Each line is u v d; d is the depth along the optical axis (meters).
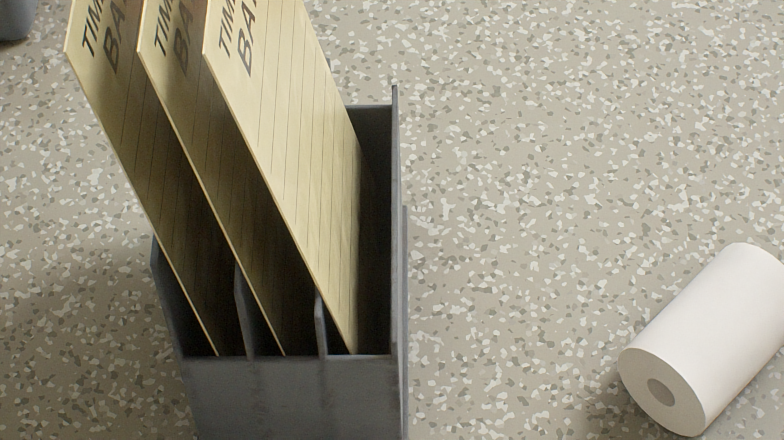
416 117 0.588
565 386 0.515
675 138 0.578
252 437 0.496
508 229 0.555
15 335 0.535
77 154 0.583
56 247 0.557
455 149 0.578
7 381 0.523
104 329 0.535
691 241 0.549
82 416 0.514
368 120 0.519
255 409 0.481
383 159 0.536
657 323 0.491
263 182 0.465
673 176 0.567
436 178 0.570
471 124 0.585
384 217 0.546
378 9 0.623
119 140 0.391
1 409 0.517
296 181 0.427
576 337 0.526
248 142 0.384
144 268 0.550
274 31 0.425
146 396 0.518
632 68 0.600
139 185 0.405
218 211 0.410
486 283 0.541
